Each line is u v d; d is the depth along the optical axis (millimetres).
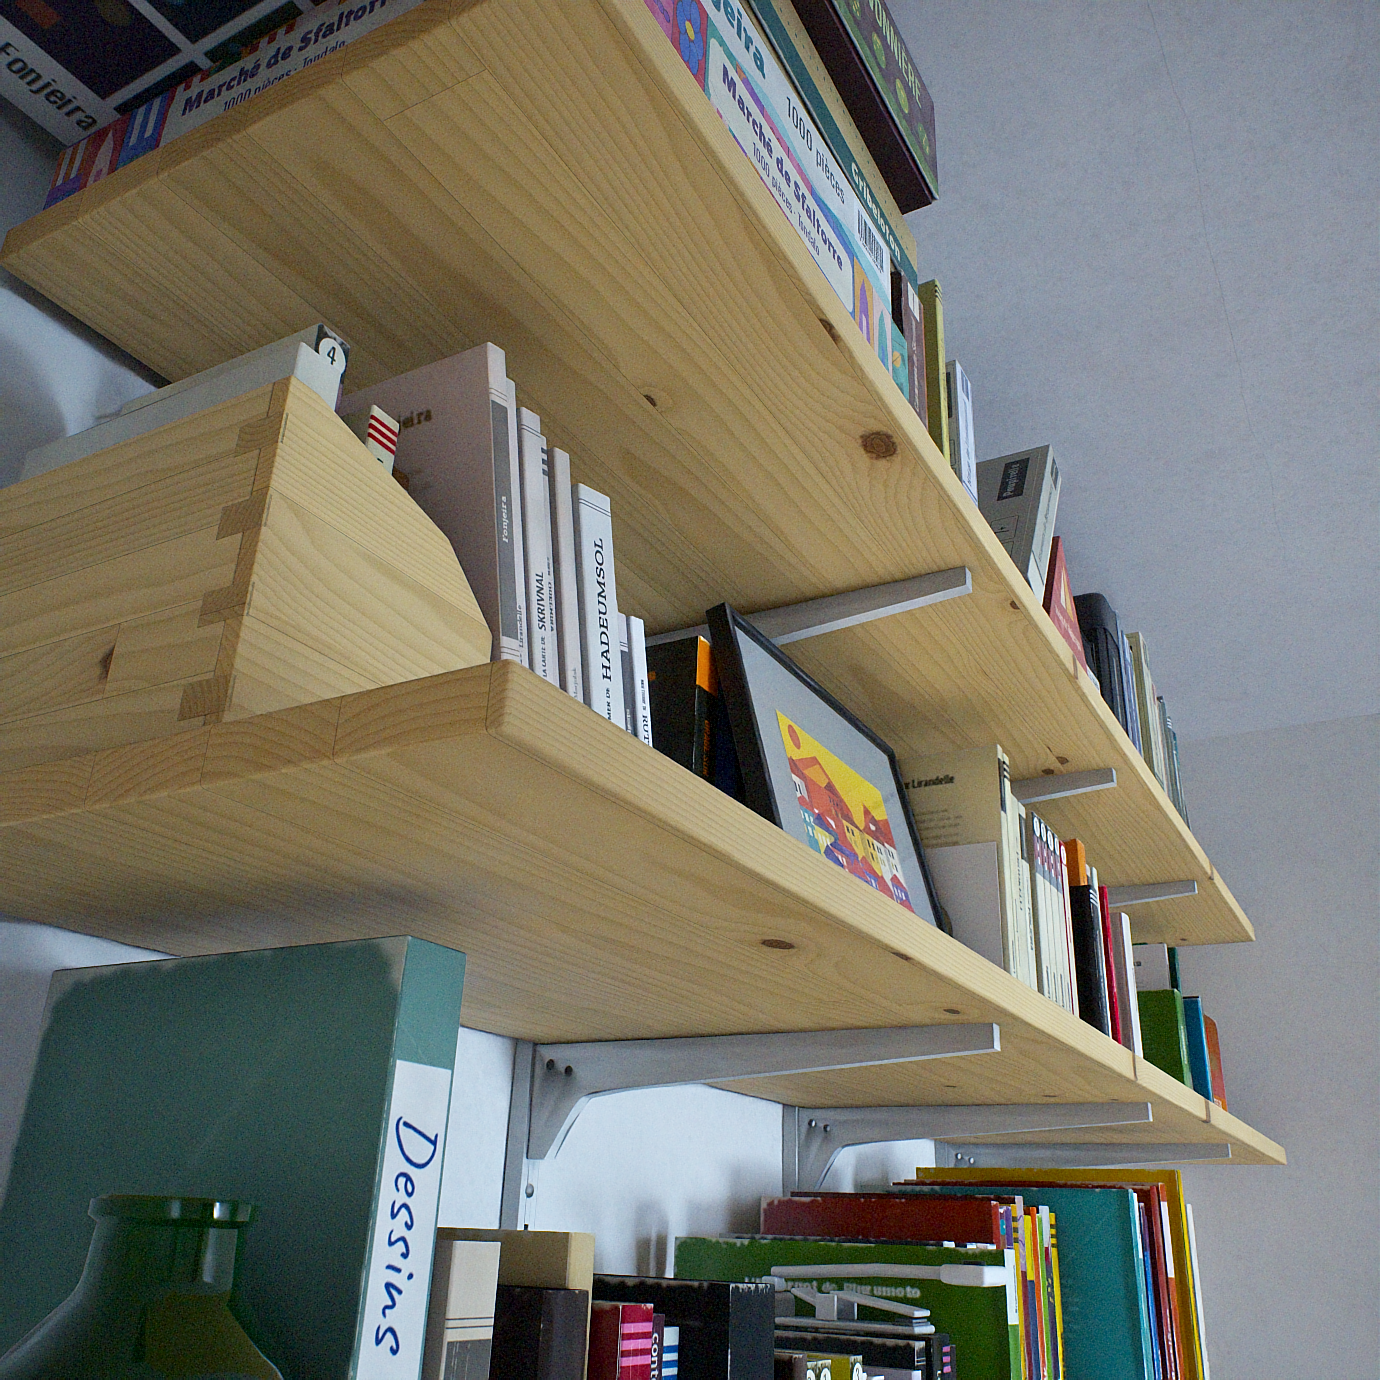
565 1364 411
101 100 516
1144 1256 944
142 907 448
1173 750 1314
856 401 571
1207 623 1329
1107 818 1099
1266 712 1538
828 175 585
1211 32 691
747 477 631
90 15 480
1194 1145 1180
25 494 459
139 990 444
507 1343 413
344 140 445
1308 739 1558
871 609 725
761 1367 487
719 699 707
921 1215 848
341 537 407
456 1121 680
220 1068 411
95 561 417
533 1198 705
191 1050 420
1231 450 1045
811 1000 568
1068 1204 950
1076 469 1078
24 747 398
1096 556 1210
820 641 799
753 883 387
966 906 826
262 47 482
